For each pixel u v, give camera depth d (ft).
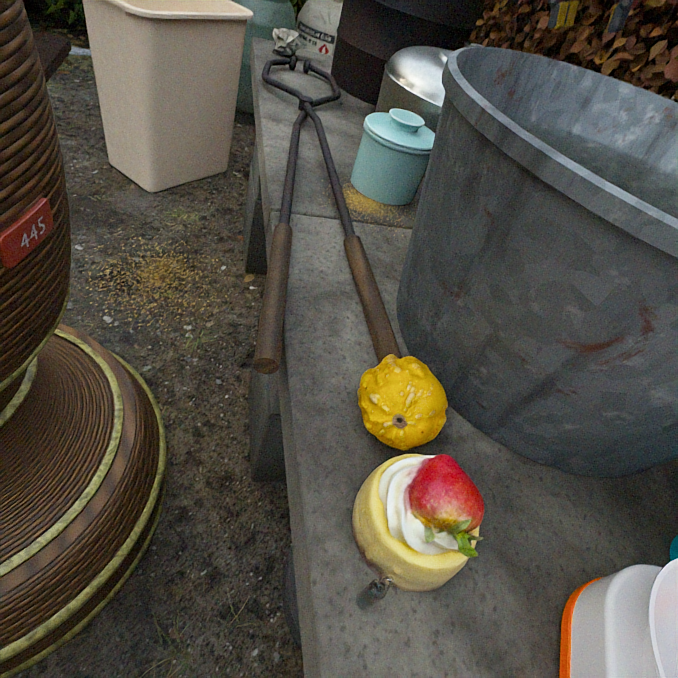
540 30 3.553
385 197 1.973
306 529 0.924
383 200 1.984
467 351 1.095
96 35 3.782
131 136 4.214
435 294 1.141
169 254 3.965
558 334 0.877
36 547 1.668
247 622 2.210
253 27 5.330
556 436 1.070
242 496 2.641
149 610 2.144
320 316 1.378
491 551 0.986
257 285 3.972
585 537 1.070
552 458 1.145
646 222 0.652
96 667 1.953
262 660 2.119
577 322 0.836
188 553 2.358
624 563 1.048
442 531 0.818
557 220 0.766
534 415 1.055
